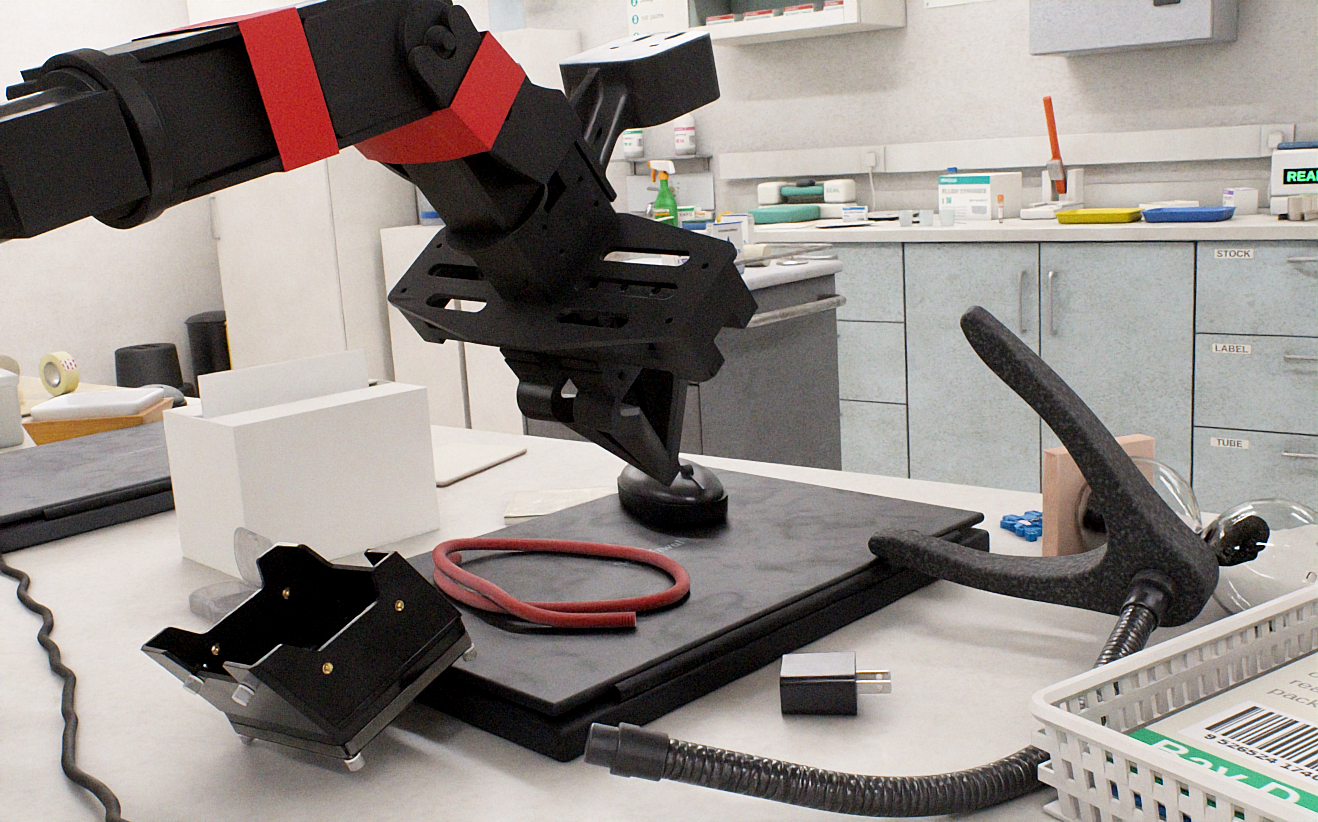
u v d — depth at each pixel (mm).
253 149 362
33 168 305
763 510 899
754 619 702
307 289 5600
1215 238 3238
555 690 621
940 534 827
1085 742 551
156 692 723
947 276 3706
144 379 6033
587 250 473
